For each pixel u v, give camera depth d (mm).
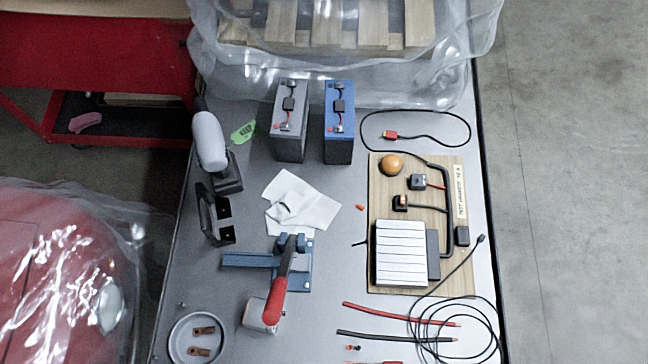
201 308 1107
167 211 2160
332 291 1122
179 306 1109
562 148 2292
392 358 1058
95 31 1433
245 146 1294
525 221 2133
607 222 2130
